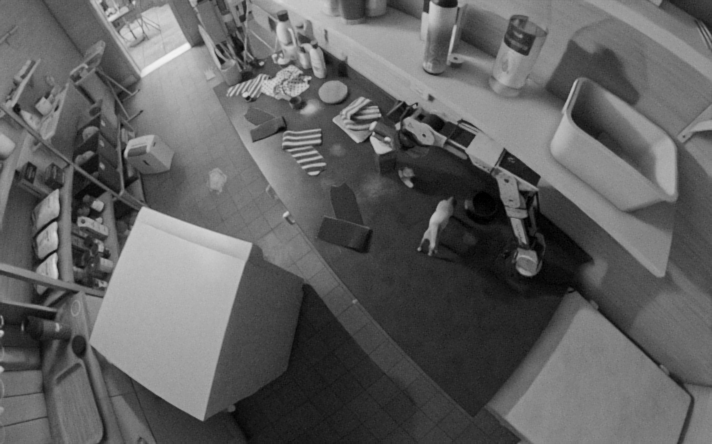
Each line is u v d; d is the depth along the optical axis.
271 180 0.937
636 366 0.409
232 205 1.828
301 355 1.191
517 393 0.472
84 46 2.243
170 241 0.808
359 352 1.199
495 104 0.496
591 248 0.594
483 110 0.487
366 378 1.100
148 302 0.656
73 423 0.328
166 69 3.137
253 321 0.807
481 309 0.618
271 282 0.976
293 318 1.252
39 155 1.066
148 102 2.708
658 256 0.258
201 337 0.604
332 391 1.055
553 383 0.464
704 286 0.282
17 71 1.039
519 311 0.594
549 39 0.451
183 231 0.837
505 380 0.476
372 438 0.869
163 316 0.632
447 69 0.570
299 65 1.366
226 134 2.278
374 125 0.712
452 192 0.866
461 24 0.558
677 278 0.349
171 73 3.051
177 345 0.577
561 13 0.399
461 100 0.507
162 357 0.543
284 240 1.655
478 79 0.545
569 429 0.358
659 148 0.312
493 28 0.552
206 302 0.678
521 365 0.523
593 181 0.348
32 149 1.007
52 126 1.120
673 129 0.296
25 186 0.762
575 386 0.438
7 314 0.390
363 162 0.966
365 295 0.678
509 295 0.630
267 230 1.702
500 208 0.810
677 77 0.258
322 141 1.038
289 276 1.186
